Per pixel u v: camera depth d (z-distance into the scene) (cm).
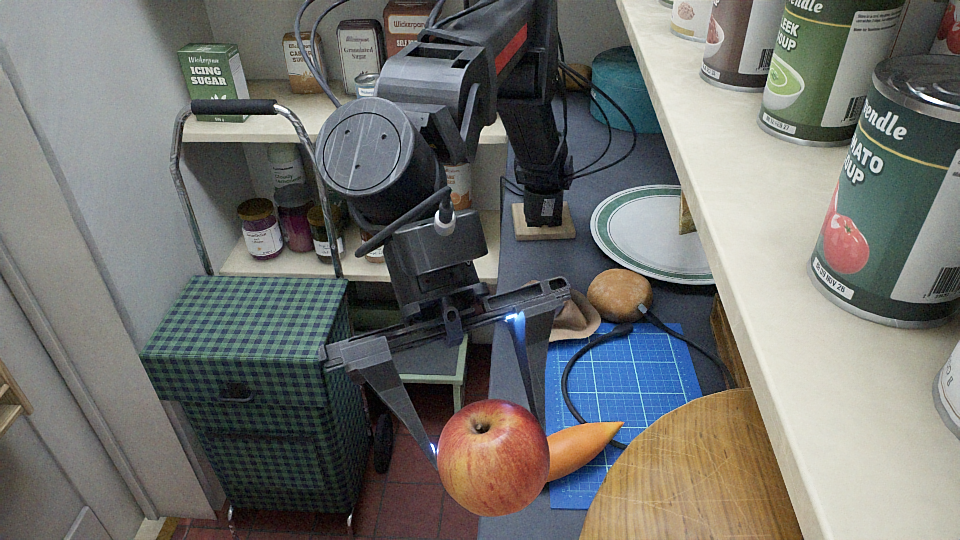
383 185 37.1
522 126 77.1
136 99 122.3
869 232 30.4
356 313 175.4
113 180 116.0
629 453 37.2
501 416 38.7
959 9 41.4
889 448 26.2
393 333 41.4
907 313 31.3
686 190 45.1
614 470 36.3
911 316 31.3
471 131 45.4
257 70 156.0
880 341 31.0
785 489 33.8
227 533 155.8
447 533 154.6
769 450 36.0
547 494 64.7
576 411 71.9
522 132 78.8
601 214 101.9
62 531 131.3
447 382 163.7
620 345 80.9
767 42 52.7
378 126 37.9
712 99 54.3
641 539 32.1
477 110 47.0
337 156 38.1
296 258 159.3
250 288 130.8
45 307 118.4
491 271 153.4
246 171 171.4
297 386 118.3
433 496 162.7
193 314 124.8
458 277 41.6
